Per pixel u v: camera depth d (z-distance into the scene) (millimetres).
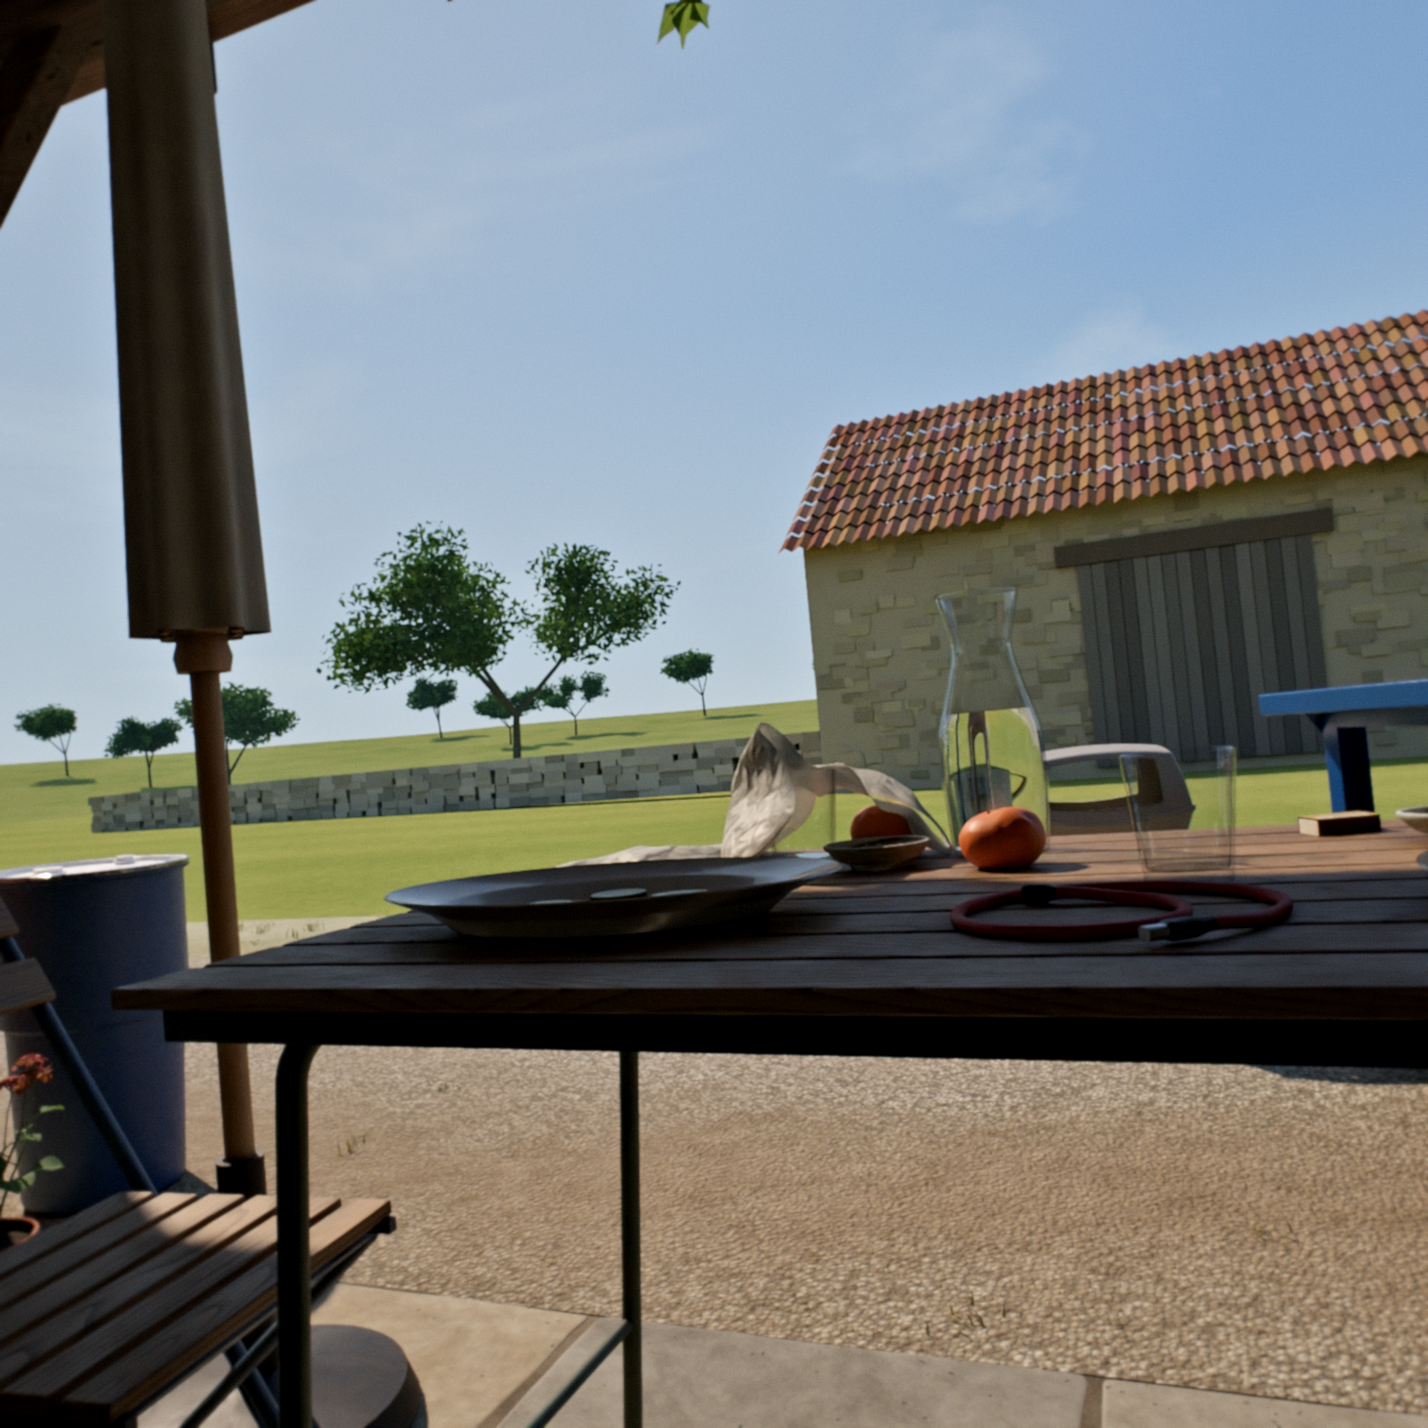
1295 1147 2173
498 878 977
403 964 758
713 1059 3145
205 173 1544
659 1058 3204
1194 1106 2443
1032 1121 2439
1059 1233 1898
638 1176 1274
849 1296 1750
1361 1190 1961
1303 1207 1915
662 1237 2021
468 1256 2017
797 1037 596
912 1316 1674
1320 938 579
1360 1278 1668
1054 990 525
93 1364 793
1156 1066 2740
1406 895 676
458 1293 1878
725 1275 1855
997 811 959
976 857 952
